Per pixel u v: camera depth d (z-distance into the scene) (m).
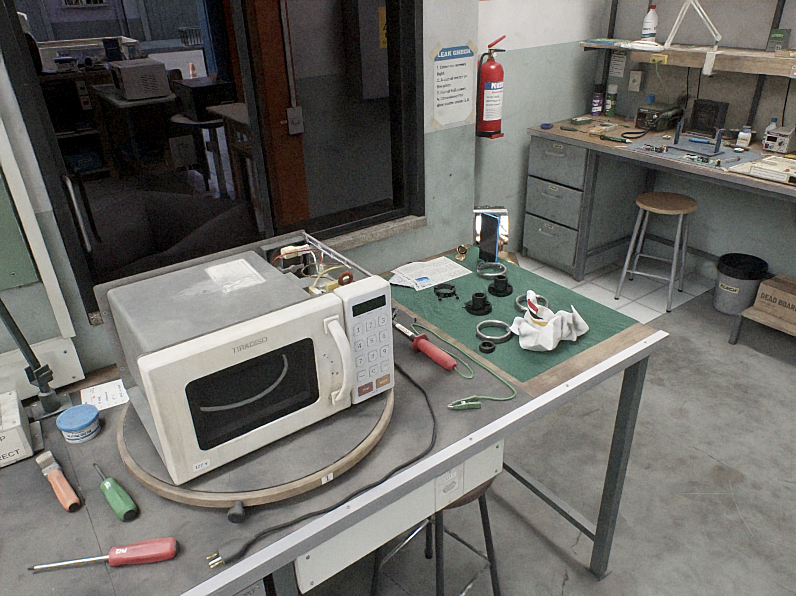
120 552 0.955
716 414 2.607
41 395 1.281
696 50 3.146
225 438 1.048
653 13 3.321
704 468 2.334
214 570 0.951
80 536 1.018
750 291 3.231
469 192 1.966
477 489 1.442
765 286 2.933
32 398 1.364
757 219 3.380
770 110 3.151
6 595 0.926
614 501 1.778
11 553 0.993
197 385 0.975
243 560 0.965
